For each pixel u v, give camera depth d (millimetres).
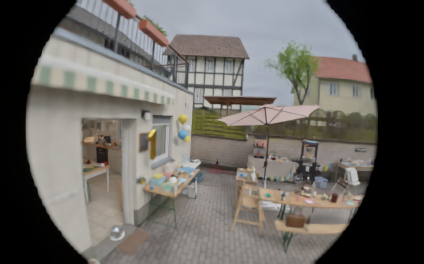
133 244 2277
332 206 2277
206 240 2527
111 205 3307
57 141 1383
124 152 2658
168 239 2491
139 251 2158
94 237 2266
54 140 1351
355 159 5148
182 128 4045
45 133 1258
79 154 1634
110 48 6578
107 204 3323
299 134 5863
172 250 2255
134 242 2324
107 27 8471
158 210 3331
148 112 2636
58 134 1391
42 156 1227
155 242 2390
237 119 4973
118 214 3020
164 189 2710
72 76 1274
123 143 2655
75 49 1464
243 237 2619
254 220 3130
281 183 5148
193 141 7006
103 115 1935
